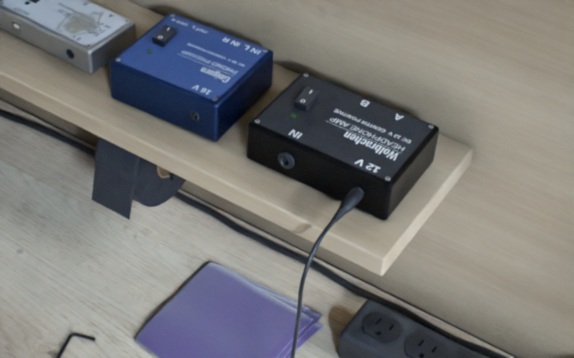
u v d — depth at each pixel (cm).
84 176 111.1
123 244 104.0
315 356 94.8
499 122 84.1
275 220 80.7
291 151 80.1
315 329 97.0
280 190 81.2
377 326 92.8
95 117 86.7
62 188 109.5
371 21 85.9
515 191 86.9
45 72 90.9
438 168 84.2
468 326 98.5
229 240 105.2
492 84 82.6
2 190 108.8
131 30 92.8
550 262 88.9
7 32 95.1
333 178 79.2
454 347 91.8
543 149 83.1
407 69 86.5
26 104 119.3
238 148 84.7
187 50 87.5
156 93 84.9
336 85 85.4
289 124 81.2
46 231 104.7
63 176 110.9
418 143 80.3
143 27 96.8
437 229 94.1
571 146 81.5
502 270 92.4
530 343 95.2
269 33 92.8
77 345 94.3
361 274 102.9
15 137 115.2
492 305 95.3
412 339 92.0
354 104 83.6
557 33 77.0
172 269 101.8
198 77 84.8
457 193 90.5
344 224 78.8
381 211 78.4
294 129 80.8
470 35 81.3
